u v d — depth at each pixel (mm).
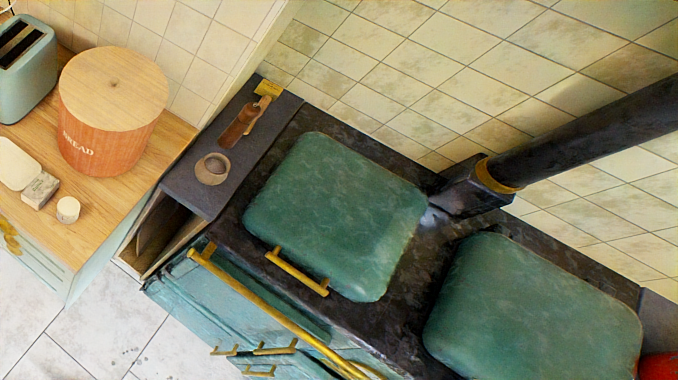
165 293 1461
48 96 1110
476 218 1009
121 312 1740
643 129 681
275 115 1150
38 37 979
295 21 1036
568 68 760
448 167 1033
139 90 829
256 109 949
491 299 847
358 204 943
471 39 825
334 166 990
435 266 951
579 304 842
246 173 1062
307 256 900
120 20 970
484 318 829
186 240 1208
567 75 768
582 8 695
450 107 939
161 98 819
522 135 884
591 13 692
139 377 1625
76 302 1758
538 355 796
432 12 836
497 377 786
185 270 1195
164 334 1701
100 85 834
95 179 993
